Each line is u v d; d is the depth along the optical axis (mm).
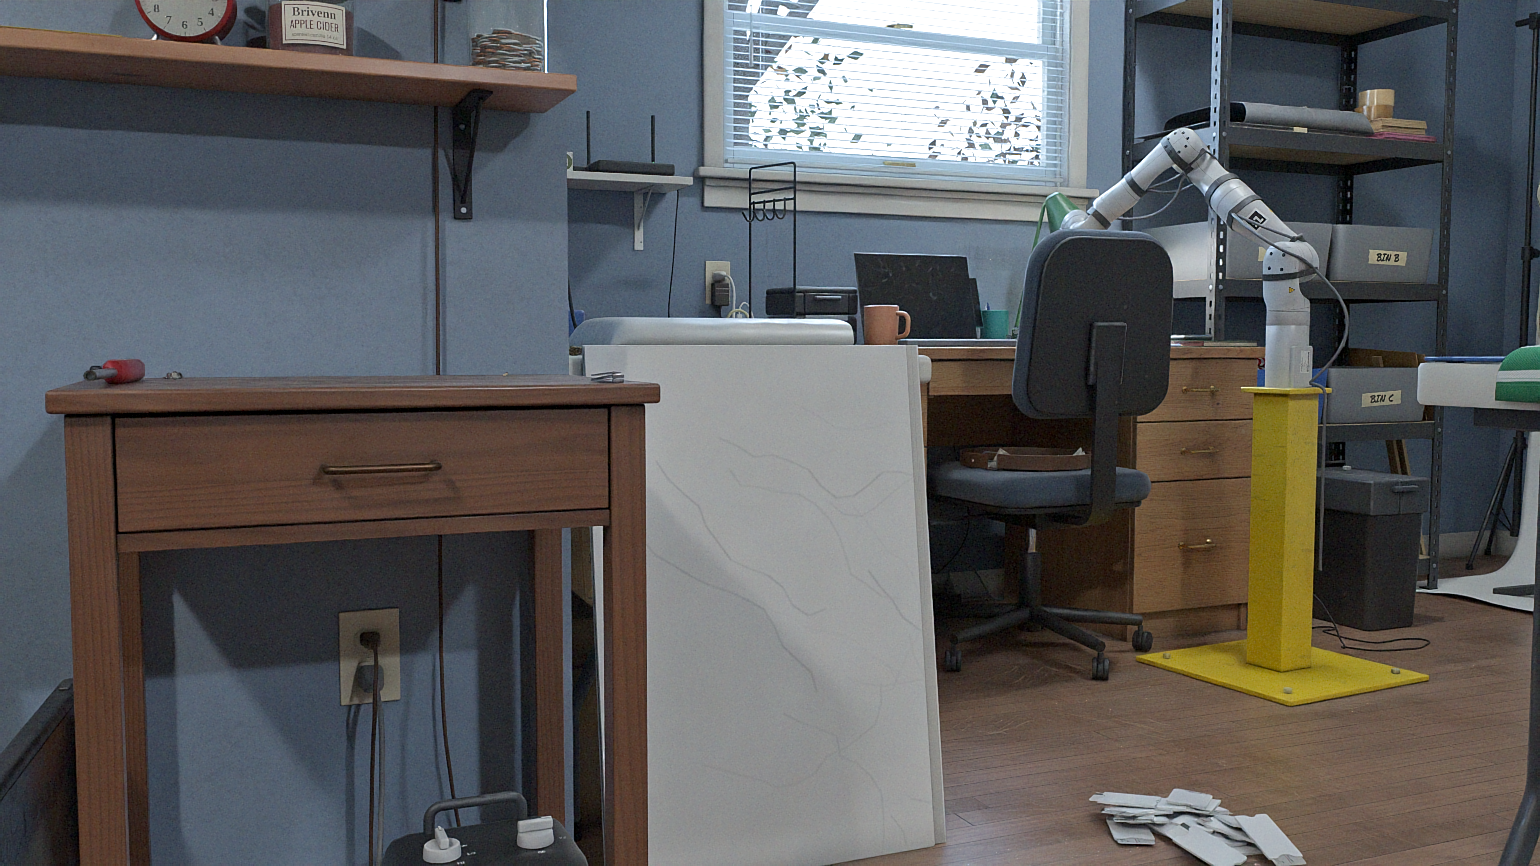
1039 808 2138
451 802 1406
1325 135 3755
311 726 1564
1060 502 2953
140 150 1453
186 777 1513
